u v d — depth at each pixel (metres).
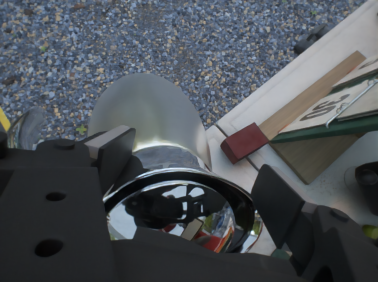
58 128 1.204
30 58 1.363
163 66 1.354
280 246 0.070
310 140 0.409
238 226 0.116
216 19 1.469
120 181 0.078
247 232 0.115
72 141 0.053
